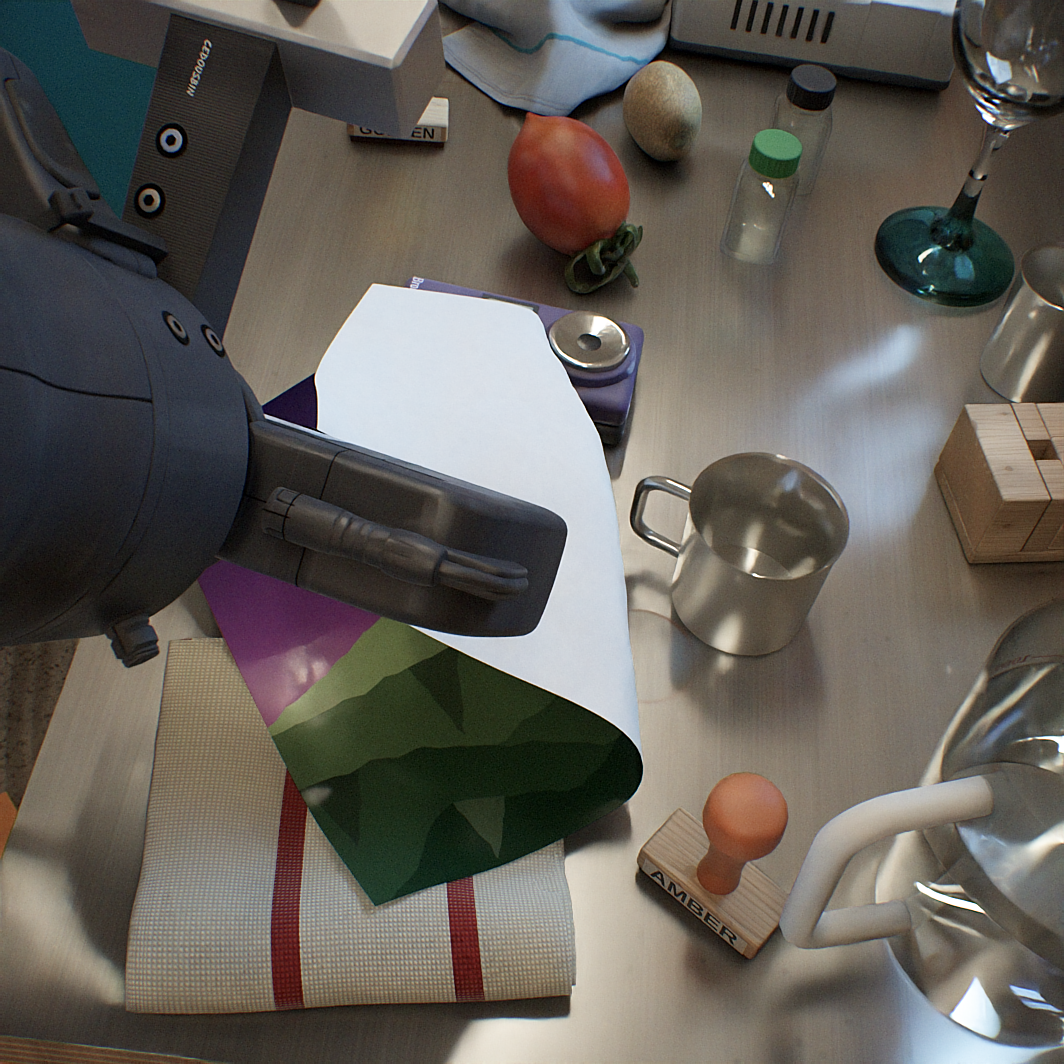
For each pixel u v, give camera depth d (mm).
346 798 520
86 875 498
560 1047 480
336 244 717
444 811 519
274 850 503
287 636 549
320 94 343
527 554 370
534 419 563
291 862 500
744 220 767
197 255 338
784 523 604
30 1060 482
